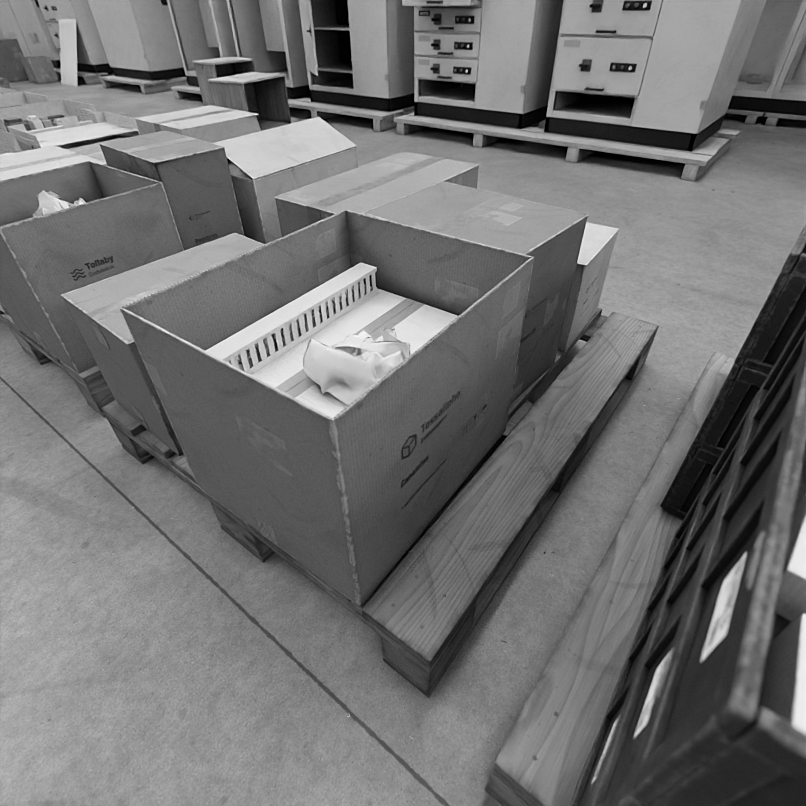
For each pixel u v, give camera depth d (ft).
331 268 3.557
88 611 3.148
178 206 4.619
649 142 10.365
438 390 2.408
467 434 3.006
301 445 2.020
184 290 2.669
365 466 2.089
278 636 3.002
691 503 2.949
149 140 4.963
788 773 0.747
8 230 3.551
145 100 18.696
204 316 2.834
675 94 9.626
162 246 4.503
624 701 1.812
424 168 4.929
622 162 10.896
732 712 0.754
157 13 19.162
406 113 14.268
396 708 2.689
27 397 4.856
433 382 2.327
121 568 3.381
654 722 1.187
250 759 2.522
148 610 3.145
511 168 10.700
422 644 2.490
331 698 2.733
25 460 4.191
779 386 1.873
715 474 2.490
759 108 13.369
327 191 4.418
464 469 3.218
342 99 14.680
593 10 9.744
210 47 18.872
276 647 2.952
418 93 13.189
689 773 0.917
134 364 3.037
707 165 10.207
